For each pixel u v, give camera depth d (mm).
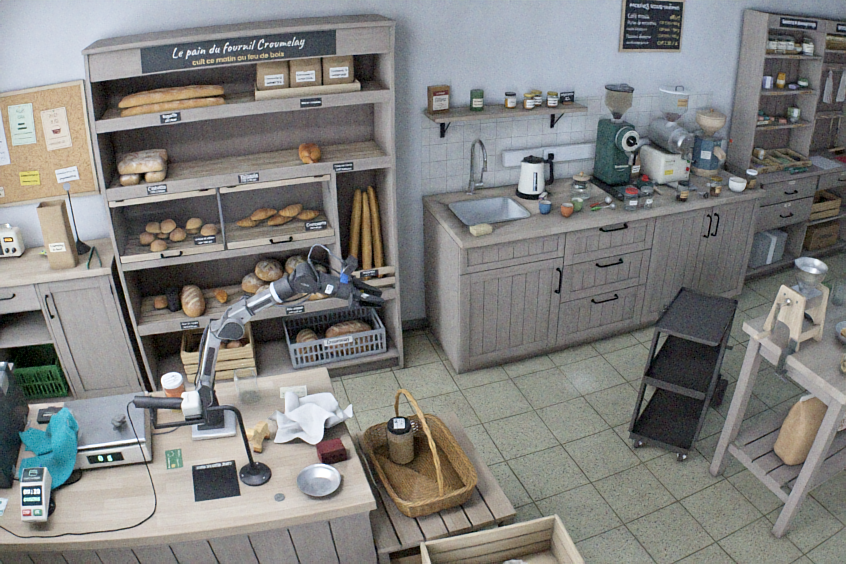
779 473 2426
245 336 3387
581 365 3639
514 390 3403
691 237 3825
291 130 3150
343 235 3481
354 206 3399
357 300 1651
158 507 1377
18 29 2342
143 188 2580
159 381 3012
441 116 3324
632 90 3676
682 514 2537
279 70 2811
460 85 3492
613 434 3073
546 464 2863
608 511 2573
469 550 1613
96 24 2535
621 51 3835
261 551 1517
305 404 1777
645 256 3701
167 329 2850
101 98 2536
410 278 3794
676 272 3879
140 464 1512
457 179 3691
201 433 1665
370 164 3033
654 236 3674
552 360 3680
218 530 1359
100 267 2595
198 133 2938
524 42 3560
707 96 4277
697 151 4139
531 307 3476
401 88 3355
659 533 2436
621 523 2502
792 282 4619
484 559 1652
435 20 3296
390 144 3047
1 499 1218
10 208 2595
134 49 2360
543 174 3645
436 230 3451
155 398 1360
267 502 1475
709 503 2591
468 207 3580
